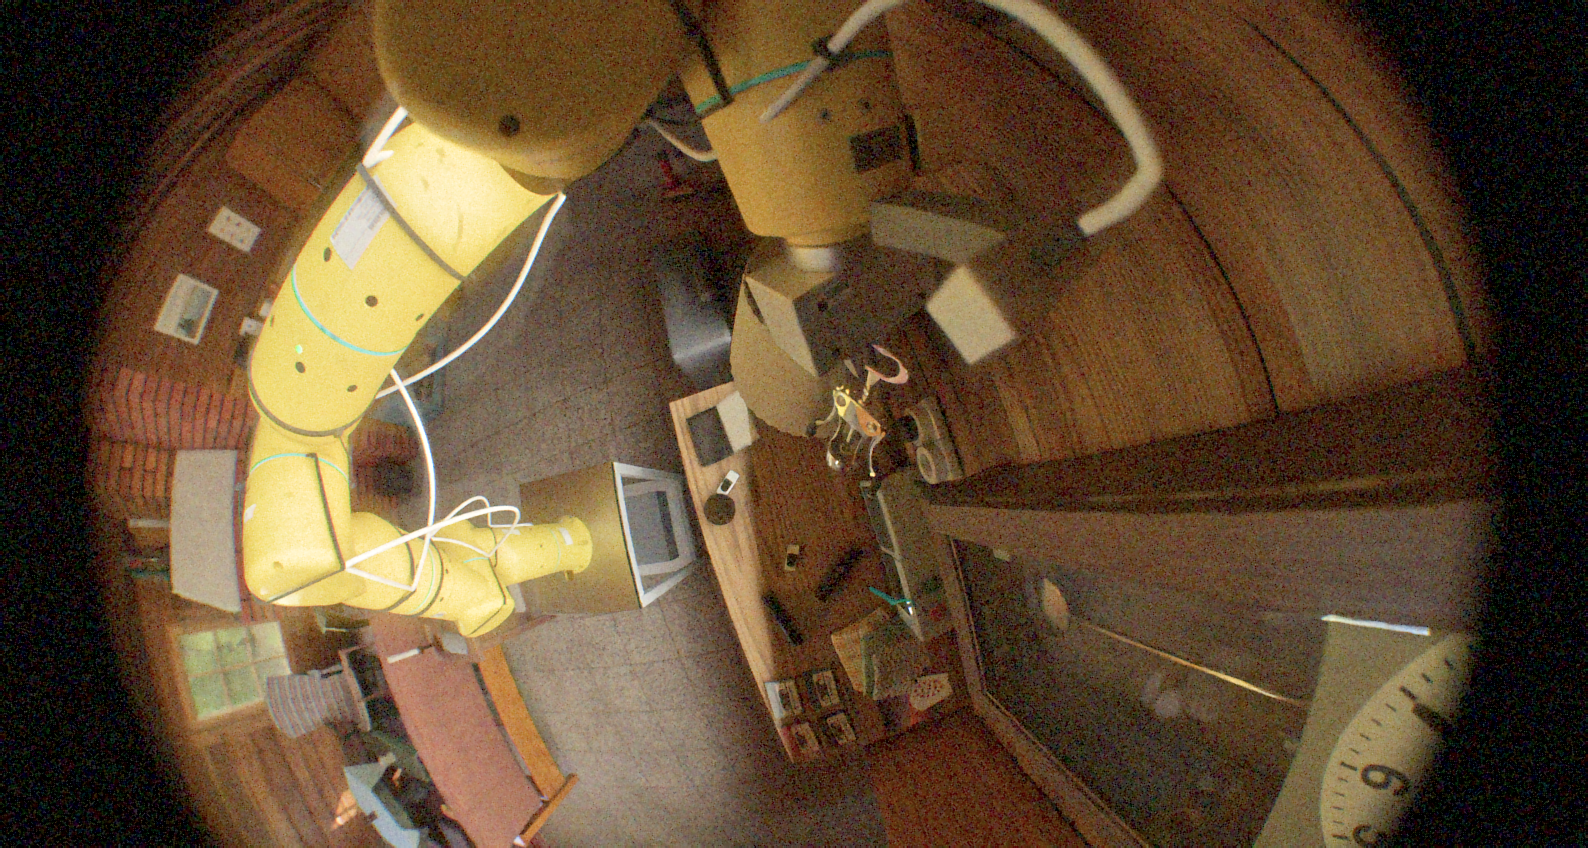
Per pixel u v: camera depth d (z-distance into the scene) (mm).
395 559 173
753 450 672
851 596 622
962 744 477
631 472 880
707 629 1380
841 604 619
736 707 1307
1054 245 60
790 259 172
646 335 1622
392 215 63
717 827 1137
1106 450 189
